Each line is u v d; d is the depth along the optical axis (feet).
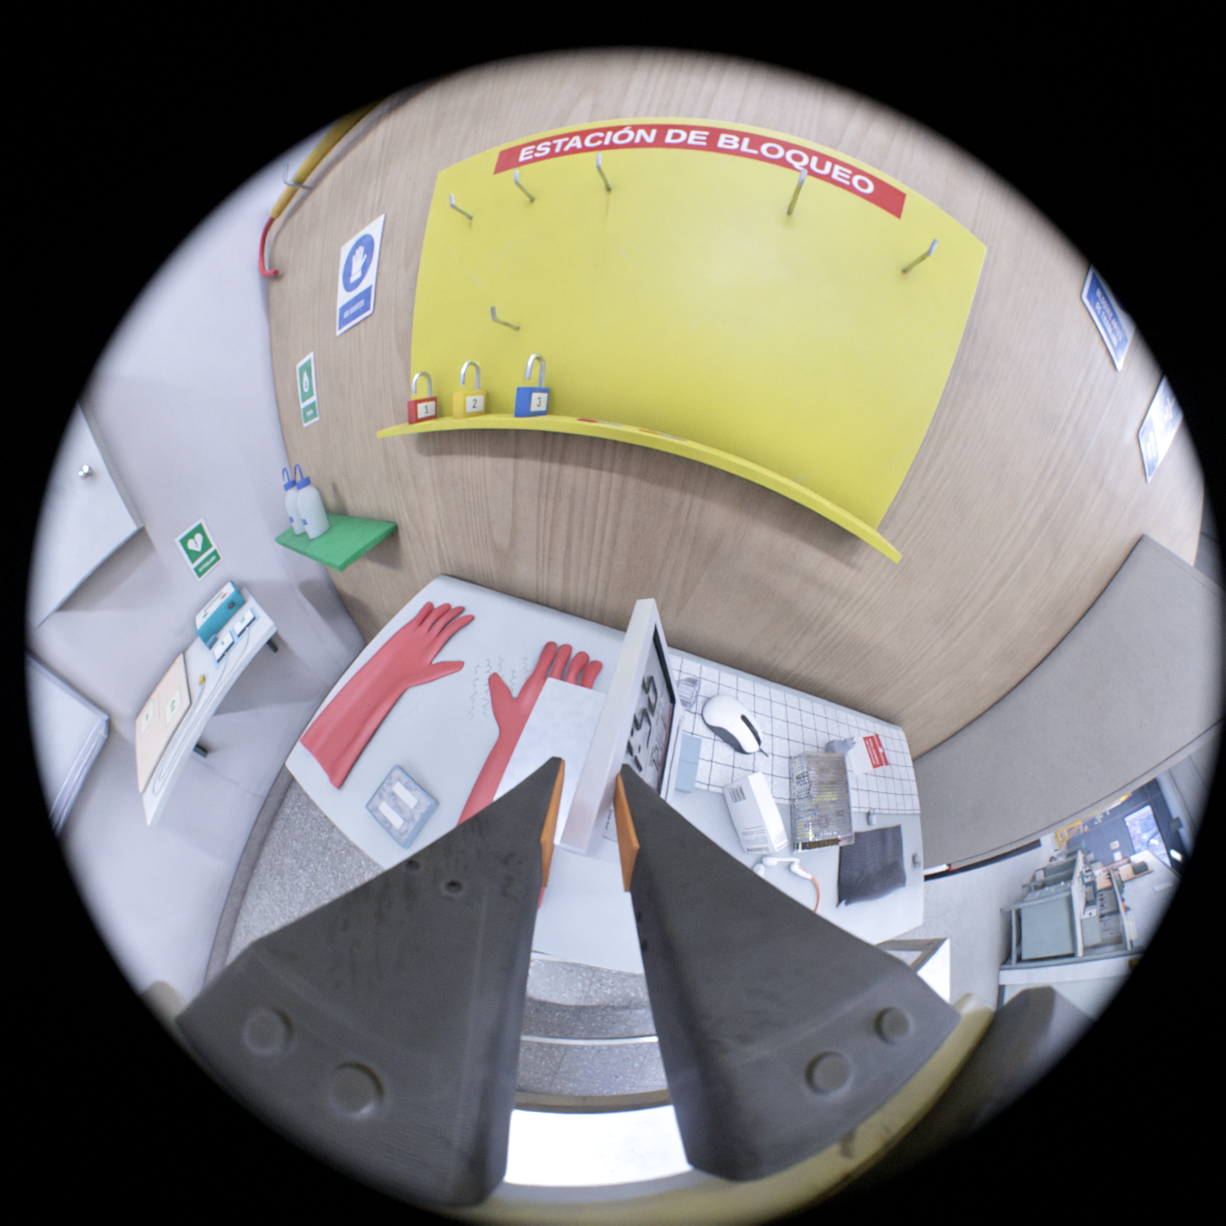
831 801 1.016
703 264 0.310
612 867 0.847
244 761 1.090
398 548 1.725
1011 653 0.756
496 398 0.843
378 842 0.644
